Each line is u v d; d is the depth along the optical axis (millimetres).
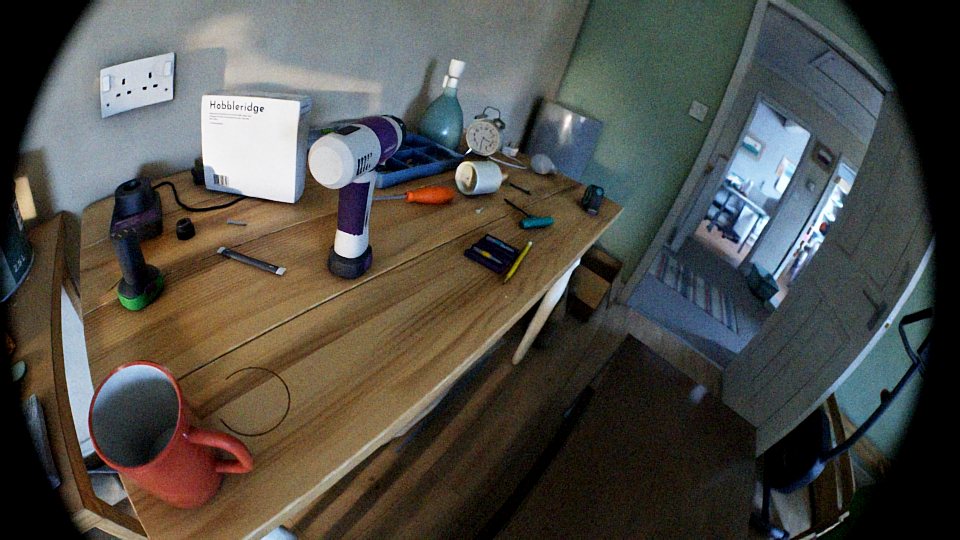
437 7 783
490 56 1104
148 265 280
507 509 739
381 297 402
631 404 764
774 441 839
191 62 402
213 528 151
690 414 774
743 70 1067
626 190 1706
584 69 1567
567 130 1453
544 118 1519
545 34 1275
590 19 1416
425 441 1005
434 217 590
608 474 593
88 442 432
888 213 556
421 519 795
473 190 674
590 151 1577
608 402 754
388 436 286
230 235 405
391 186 642
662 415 754
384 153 334
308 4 517
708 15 1048
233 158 441
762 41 1881
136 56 296
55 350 163
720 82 1177
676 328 1922
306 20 542
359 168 293
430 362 347
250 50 490
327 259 427
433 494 868
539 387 1305
